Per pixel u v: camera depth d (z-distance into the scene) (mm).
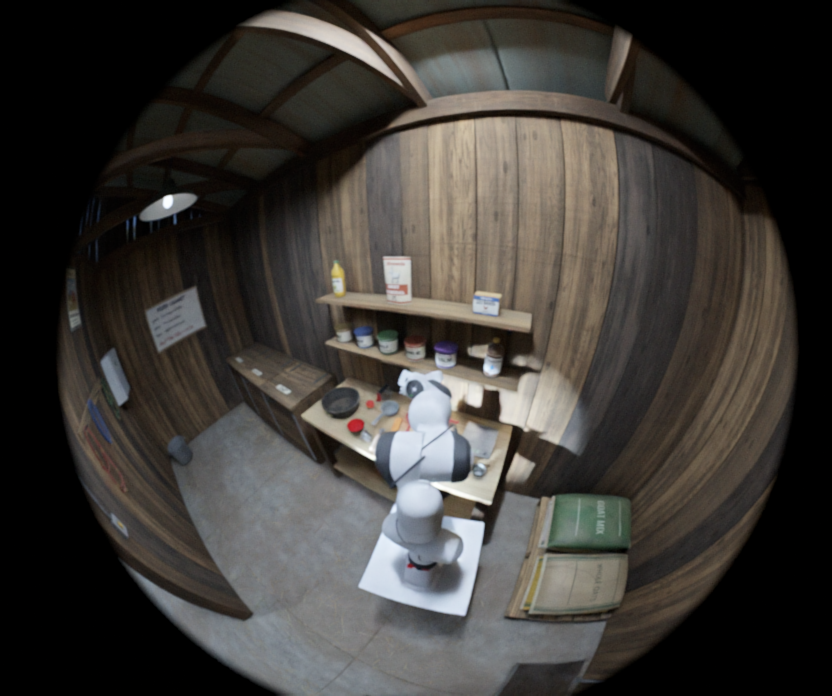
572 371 1055
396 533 495
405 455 430
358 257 1347
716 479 328
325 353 1937
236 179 1263
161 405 1435
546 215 816
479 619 752
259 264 1924
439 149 860
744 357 317
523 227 888
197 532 877
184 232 1408
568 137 585
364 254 1319
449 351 1168
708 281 479
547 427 1261
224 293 2190
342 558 1165
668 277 624
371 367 1726
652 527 697
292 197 1367
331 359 1931
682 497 558
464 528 817
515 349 1161
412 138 872
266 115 657
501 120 671
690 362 670
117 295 708
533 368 1157
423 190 995
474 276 1095
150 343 1279
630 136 418
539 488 1515
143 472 603
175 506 826
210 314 2057
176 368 1663
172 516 655
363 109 832
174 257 1389
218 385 2280
